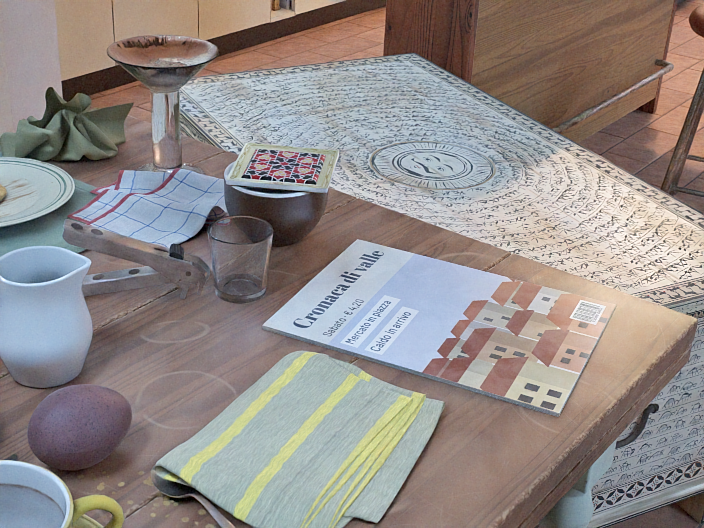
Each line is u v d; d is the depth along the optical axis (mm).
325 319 967
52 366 842
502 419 852
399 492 768
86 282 977
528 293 1029
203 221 1114
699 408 1738
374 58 2548
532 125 2195
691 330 997
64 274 869
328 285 1022
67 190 1139
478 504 761
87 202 1155
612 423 888
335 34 4455
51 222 1109
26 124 1223
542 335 960
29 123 1251
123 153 1294
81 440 739
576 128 3267
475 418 851
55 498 645
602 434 875
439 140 2098
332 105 2246
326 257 1081
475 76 2659
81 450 741
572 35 3032
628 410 921
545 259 1670
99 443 748
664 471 1770
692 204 3092
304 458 773
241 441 787
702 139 3563
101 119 1279
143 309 975
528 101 2942
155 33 3726
